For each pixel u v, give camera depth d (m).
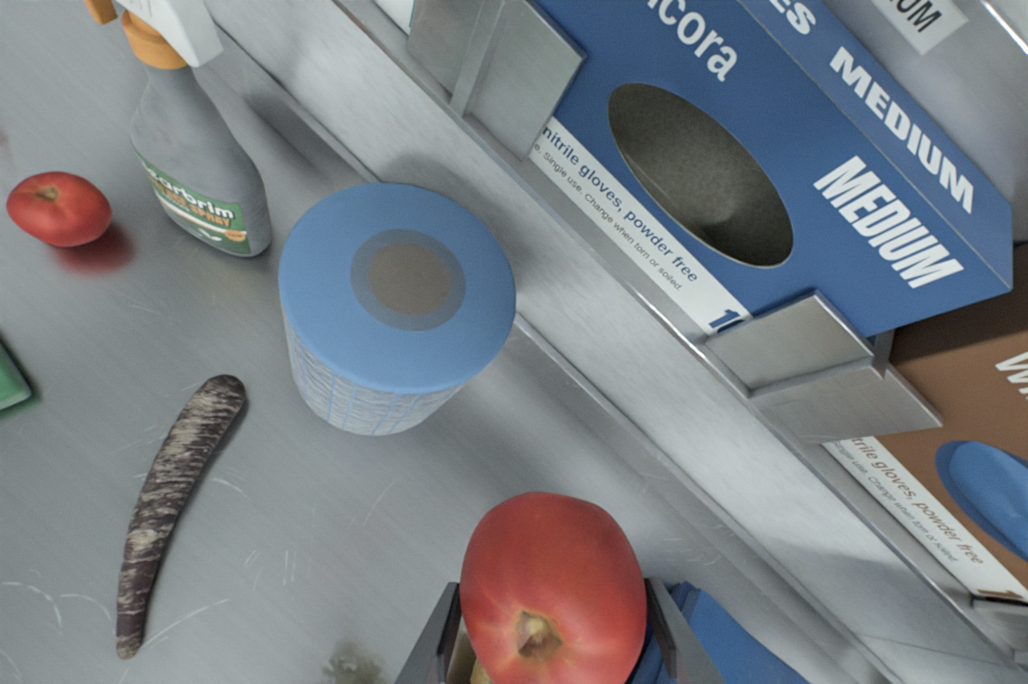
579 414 0.559
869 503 0.274
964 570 0.273
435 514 0.459
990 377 0.193
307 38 0.420
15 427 0.356
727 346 0.255
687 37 0.175
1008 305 0.189
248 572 0.383
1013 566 0.250
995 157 0.197
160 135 0.344
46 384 0.372
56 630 0.328
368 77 0.407
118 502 0.365
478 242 0.360
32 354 0.375
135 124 0.352
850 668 0.582
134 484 0.373
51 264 0.402
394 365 0.298
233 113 0.521
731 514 0.534
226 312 0.446
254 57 0.490
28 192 0.367
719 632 0.478
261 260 0.476
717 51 0.173
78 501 0.356
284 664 0.372
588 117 0.222
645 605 0.141
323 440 0.441
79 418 0.373
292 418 0.437
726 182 0.267
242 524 0.393
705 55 0.176
